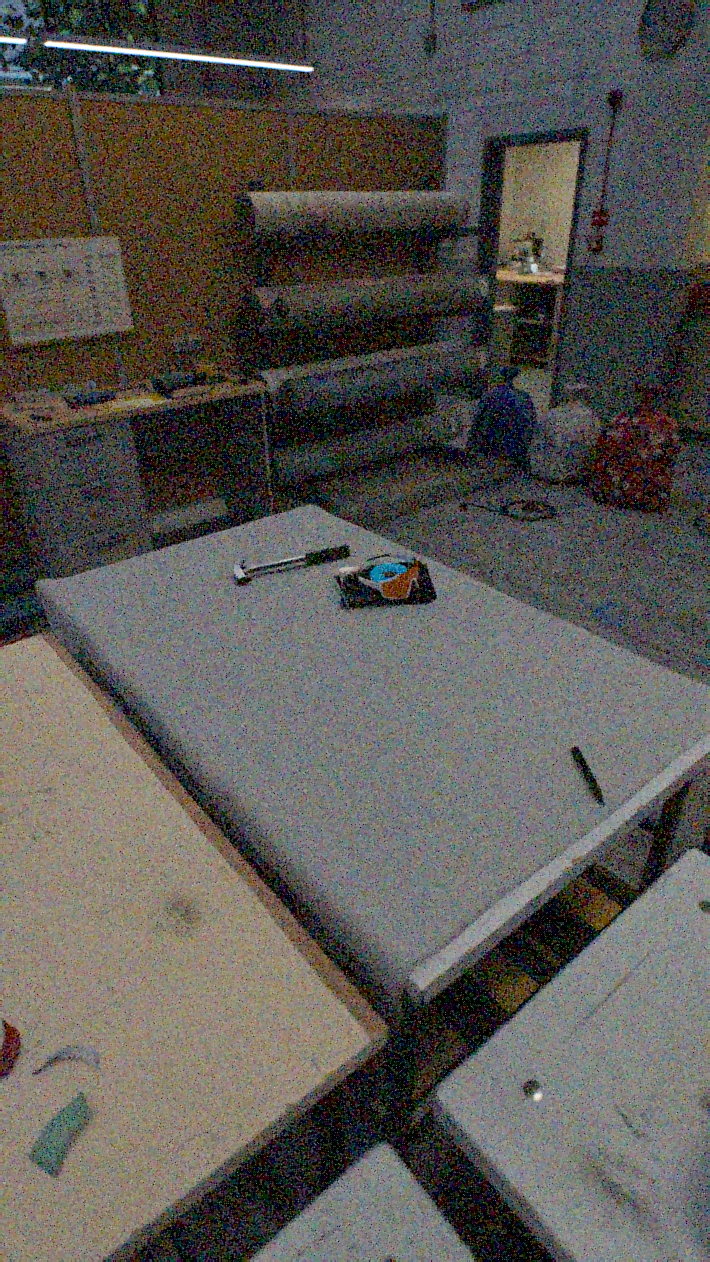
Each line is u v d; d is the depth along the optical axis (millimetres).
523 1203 668
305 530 2051
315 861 999
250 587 1747
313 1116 1020
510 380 4808
